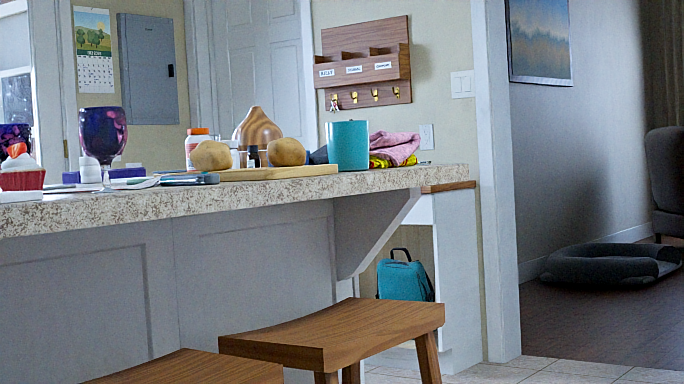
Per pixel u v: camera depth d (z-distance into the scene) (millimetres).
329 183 1432
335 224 1923
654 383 3200
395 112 3897
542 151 6037
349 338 1495
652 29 8077
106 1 4279
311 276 1870
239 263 1691
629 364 3494
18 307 1301
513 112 5676
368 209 1864
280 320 1786
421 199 3422
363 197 1870
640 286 5299
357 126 1587
